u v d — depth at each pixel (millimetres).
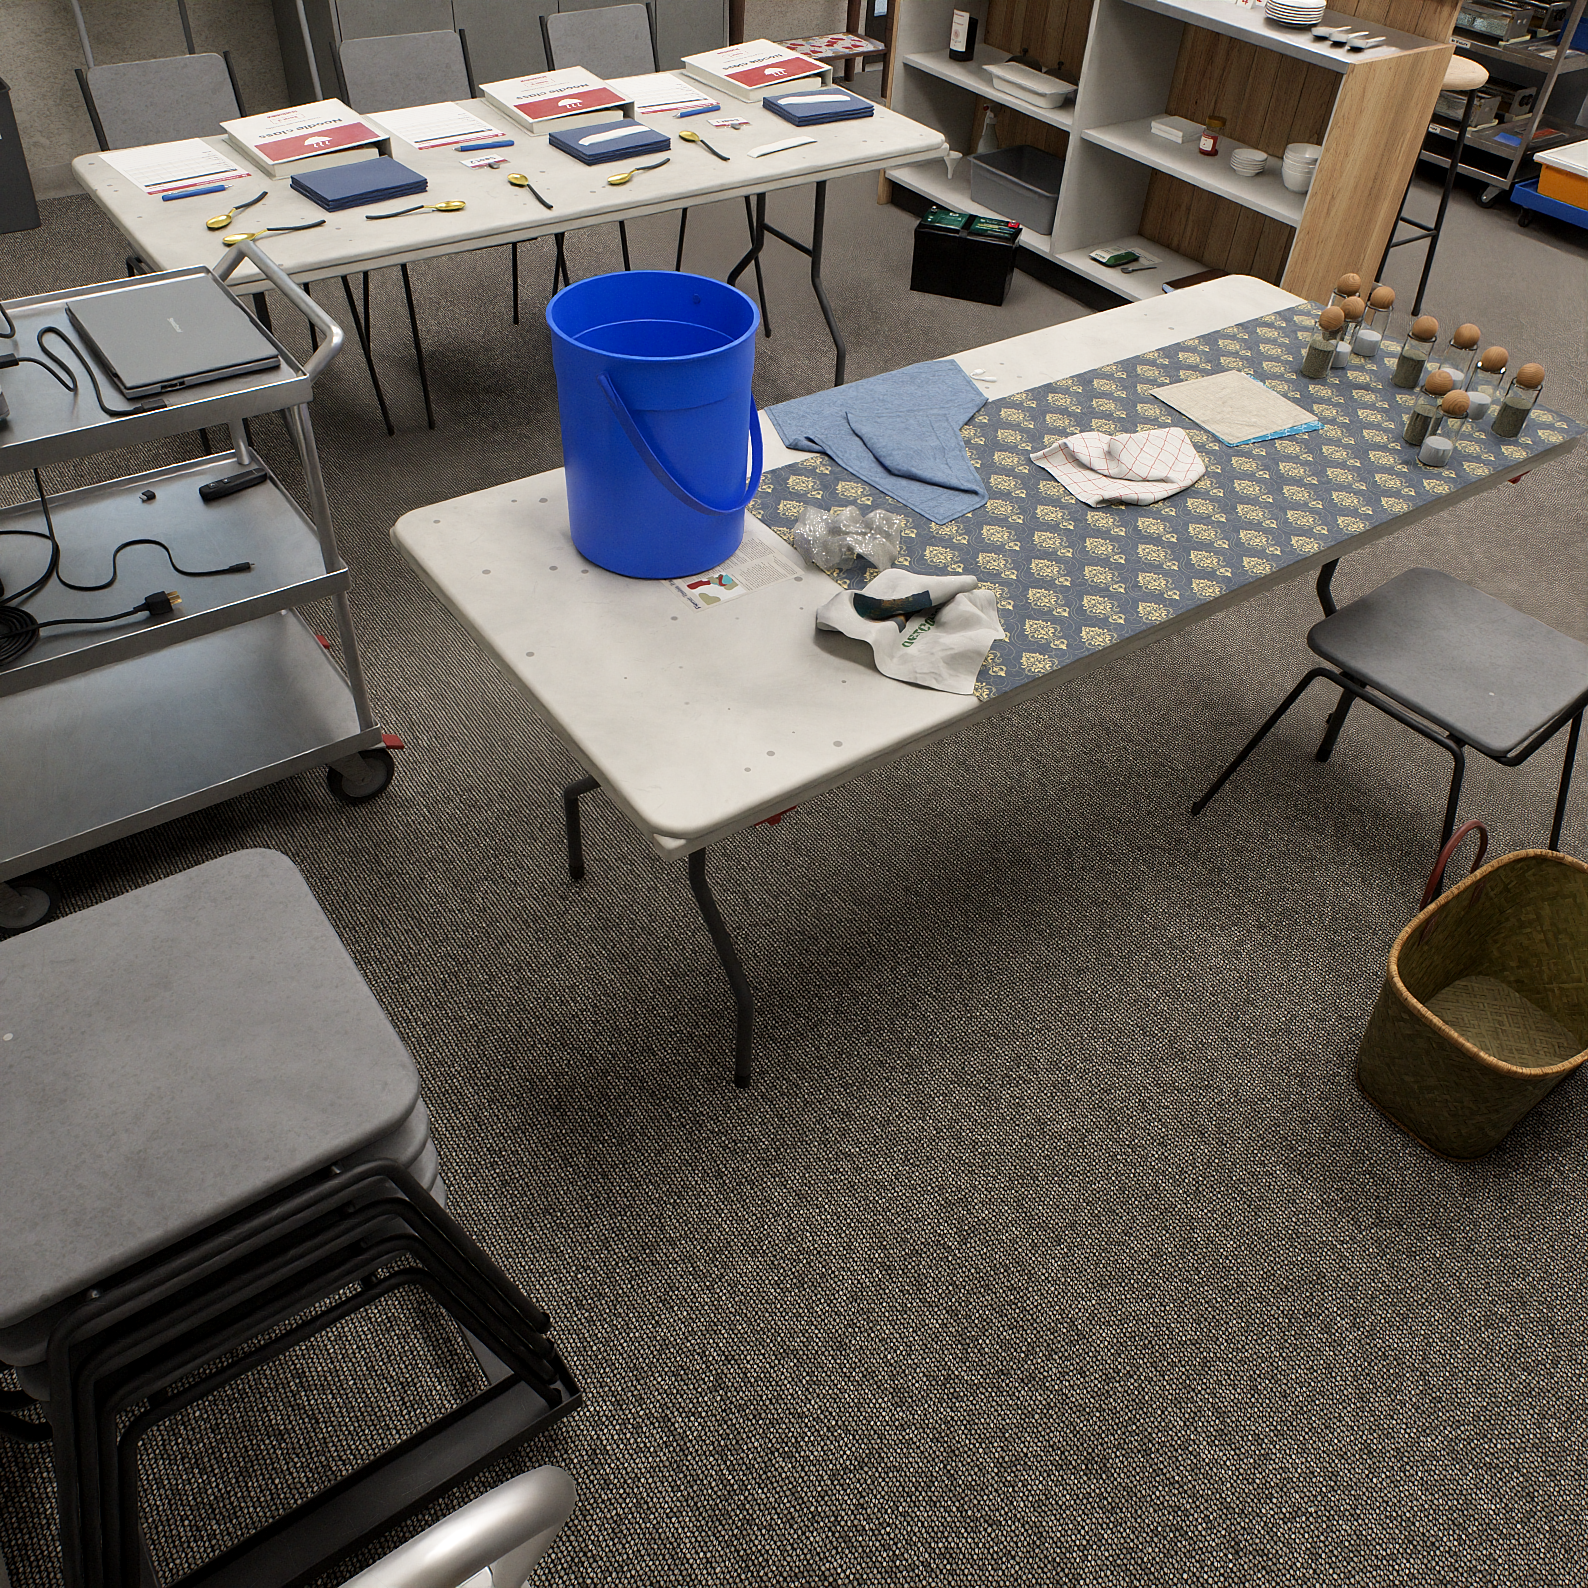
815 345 4053
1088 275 4273
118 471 3327
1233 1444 1737
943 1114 2081
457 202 2752
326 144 2860
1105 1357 1812
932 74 4734
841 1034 2183
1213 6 3680
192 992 1263
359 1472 1543
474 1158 1983
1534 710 2173
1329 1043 2220
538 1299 1831
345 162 2879
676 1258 1884
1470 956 2292
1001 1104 2100
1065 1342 1824
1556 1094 2168
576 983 2231
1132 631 1775
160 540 2220
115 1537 1247
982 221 4282
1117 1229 1952
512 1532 536
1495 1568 1644
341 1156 1160
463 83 3574
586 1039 2150
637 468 1688
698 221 4737
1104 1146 2054
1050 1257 1915
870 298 4327
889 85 4679
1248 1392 1787
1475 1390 1805
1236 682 2930
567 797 2266
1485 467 2157
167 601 2068
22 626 2024
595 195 2838
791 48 5689
